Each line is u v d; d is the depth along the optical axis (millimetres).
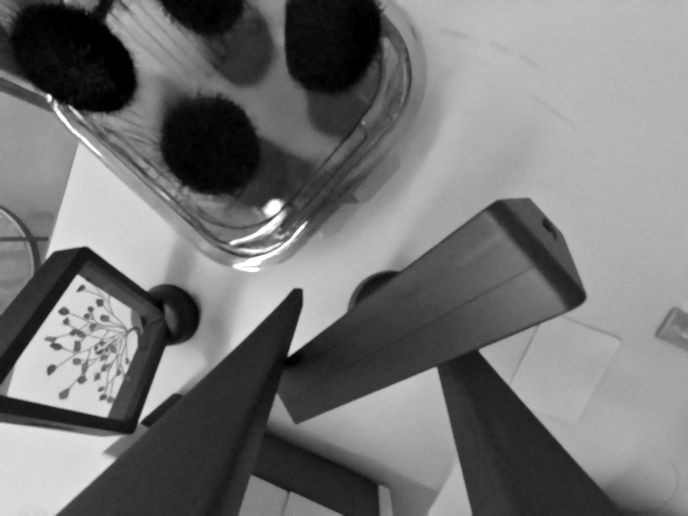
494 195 207
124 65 125
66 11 110
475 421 63
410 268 53
